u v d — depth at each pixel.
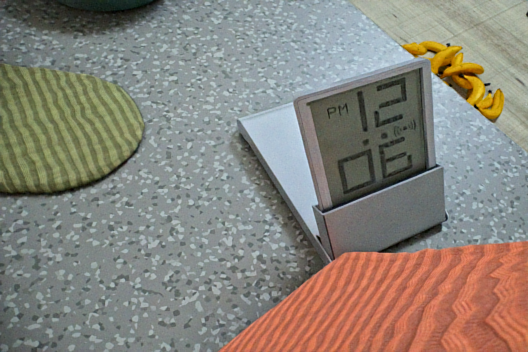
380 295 0.116
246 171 0.233
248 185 0.229
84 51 0.259
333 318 0.123
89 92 0.239
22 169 0.212
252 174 0.233
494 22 1.702
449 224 0.234
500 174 0.255
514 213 0.243
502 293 0.060
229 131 0.245
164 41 0.271
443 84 0.285
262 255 0.212
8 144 0.218
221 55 0.272
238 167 0.234
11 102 0.230
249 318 0.196
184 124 0.243
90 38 0.265
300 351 0.114
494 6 1.752
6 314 0.184
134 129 0.232
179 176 0.227
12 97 0.232
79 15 0.273
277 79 0.268
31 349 0.179
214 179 0.229
